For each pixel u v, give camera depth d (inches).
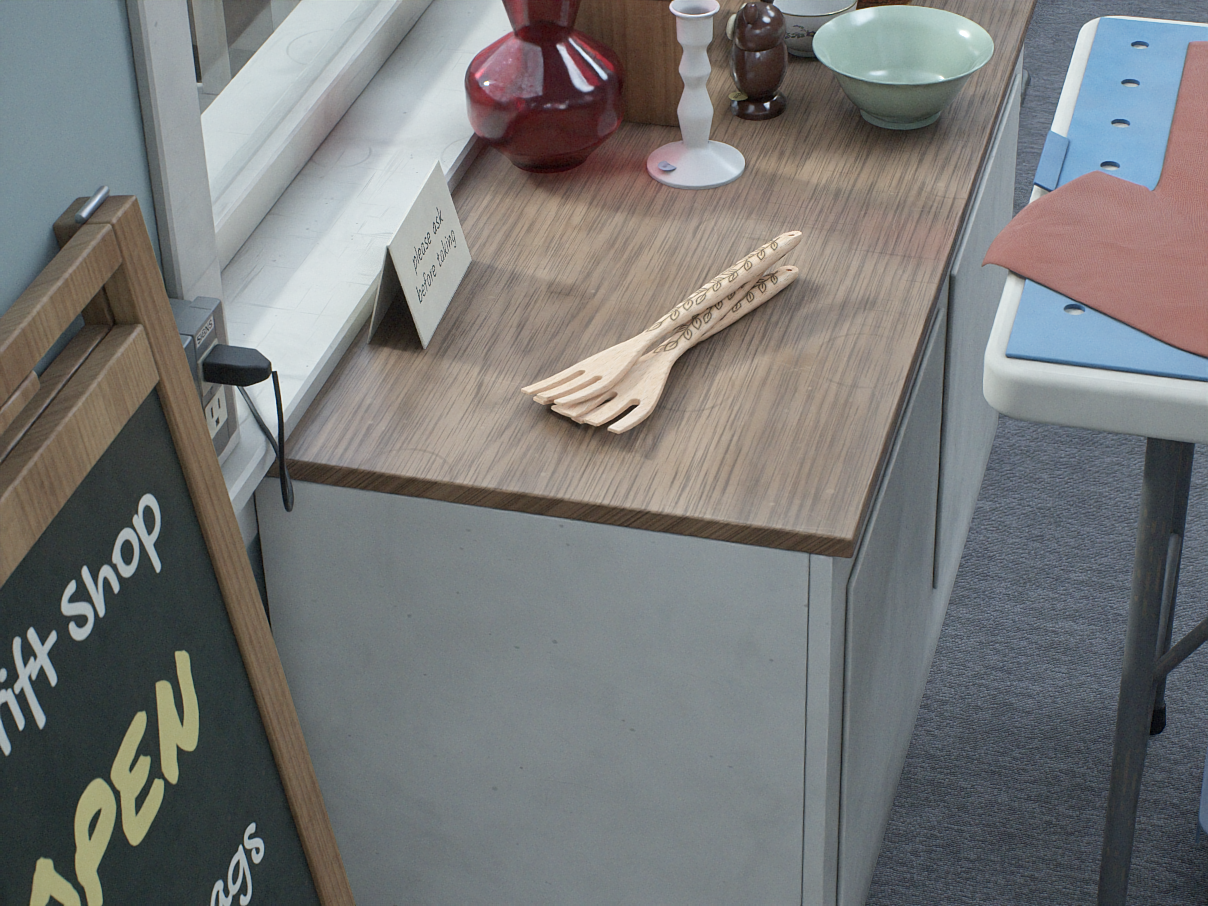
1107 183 80.15
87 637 65.67
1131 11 158.96
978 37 98.22
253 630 73.88
